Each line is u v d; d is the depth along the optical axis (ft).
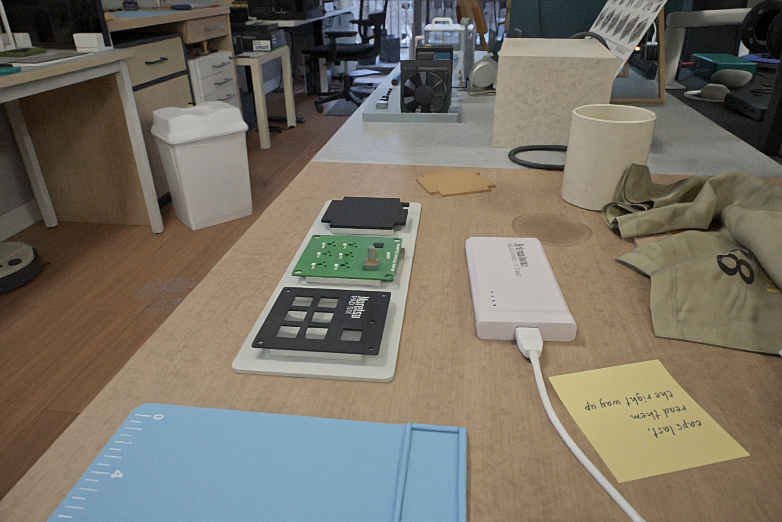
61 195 8.012
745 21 3.737
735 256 1.363
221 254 7.204
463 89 3.795
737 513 0.821
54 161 7.761
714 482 0.871
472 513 0.824
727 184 1.761
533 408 1.022
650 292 1.389
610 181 1.799
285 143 11.941
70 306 6.095
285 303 1.286
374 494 0.846
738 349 1.177
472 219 1.811
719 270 1.331
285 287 1.352
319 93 15.427
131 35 8.283
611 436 0.958
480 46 15.923
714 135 2.715
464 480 0.858
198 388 1.079
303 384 1.087
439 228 1.749
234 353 1.178
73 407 4.663
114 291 6.378
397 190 2.060
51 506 0.841
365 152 2.504
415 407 1.027
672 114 3.123
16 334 5.624
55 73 5.525
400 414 1.011
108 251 7.309
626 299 1.360
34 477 0.890
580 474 0.887
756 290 1.330
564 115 2.433
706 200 1.664
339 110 14.741
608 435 0.960
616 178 1.792
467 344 1.200
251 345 1.141
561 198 1.973
